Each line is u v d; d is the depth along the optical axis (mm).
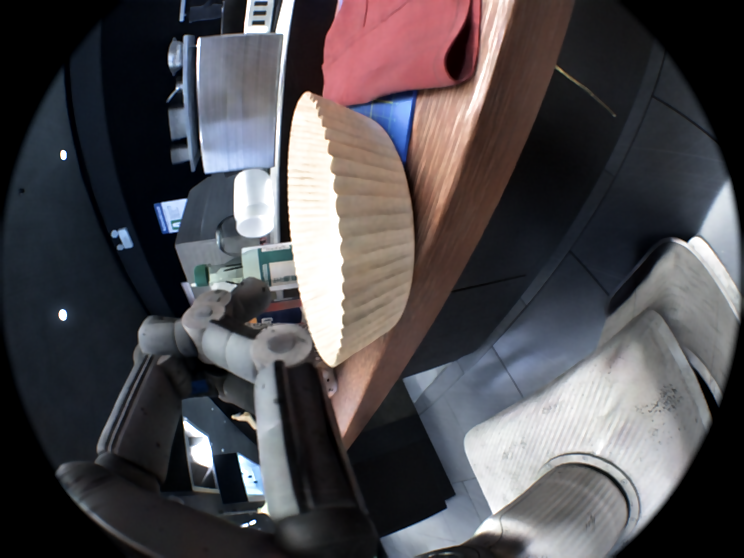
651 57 312
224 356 62
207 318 67
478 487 1312
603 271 678
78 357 1432
